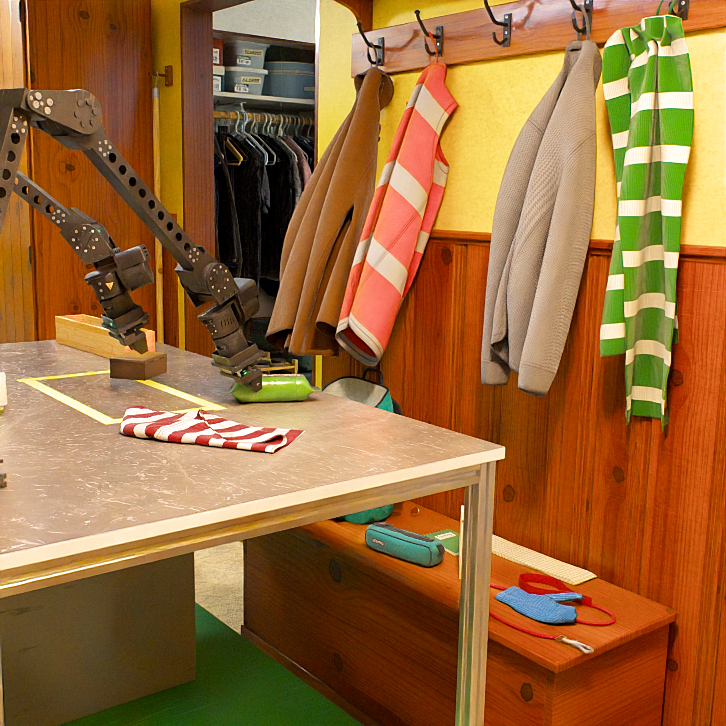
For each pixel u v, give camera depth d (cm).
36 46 314.5
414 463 141.1
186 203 337.6
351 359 264.6
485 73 215.4
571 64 190.5
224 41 424.3
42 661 176.3
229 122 463.0
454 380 231.5
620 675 176.9
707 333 175.0
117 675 186.6
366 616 207.1
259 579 243.3
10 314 351.0
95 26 325.7
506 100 211.1
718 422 175.3
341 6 255.1
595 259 194.0
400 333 245.7
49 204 173.5
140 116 340.6
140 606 187.4
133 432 152.2
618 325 177.0
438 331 234.0
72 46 321.8
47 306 330.2
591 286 195.4
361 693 211.5
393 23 238.9
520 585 191.9
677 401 181.5
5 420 162.2
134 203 154.1
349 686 215.0
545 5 197.5
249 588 247.9
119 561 113.0
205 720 183.1
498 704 176.1
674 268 170.1
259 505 123.3
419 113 219.8
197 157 337.5
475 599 154.1
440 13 225.2
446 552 210.7
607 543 198.3
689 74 164.0
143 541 114.6
